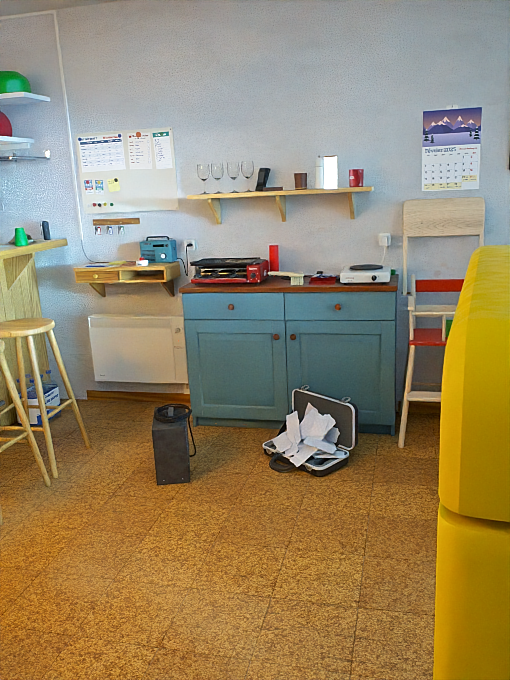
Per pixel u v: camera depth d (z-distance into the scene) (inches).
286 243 146.08
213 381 141.95
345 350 132.79
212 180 146.41
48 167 155.31
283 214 142.34
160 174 148.63
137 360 159.16
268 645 76.84
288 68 136.14
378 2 128.75
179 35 139.78
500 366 16.54
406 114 132.92
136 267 145.94
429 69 129.69
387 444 132.09
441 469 17.78
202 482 119.54
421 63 129.76
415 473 118.76
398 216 138.61
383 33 130.00
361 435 137.33
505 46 125.40
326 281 135.88
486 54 126.55
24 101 148.40
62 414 159.60
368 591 85.84
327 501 110.17
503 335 17.11
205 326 138.92
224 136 143.14
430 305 136.03
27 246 142.48
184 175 147.68
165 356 157.00
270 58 136.49
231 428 144.97
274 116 139.41
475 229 132.37
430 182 135.16
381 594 85.09
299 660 74.20
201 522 105.46
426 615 80.64
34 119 152.96
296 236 145.11
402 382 148.03
